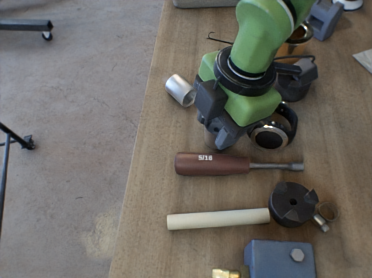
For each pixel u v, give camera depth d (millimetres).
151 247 342
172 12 565
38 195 1379
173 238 345
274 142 367
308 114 413
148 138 421
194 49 505
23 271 1207
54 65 1836
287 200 329
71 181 1398
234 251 330
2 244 1275
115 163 1423
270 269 251
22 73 1830
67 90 1711
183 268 327
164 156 403
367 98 416
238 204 358
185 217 338
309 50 475
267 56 253
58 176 1420
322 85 436
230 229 343
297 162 362
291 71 316
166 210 364
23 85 1773
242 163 361
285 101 428
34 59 1887
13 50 1957
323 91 430
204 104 300
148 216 362
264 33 232
